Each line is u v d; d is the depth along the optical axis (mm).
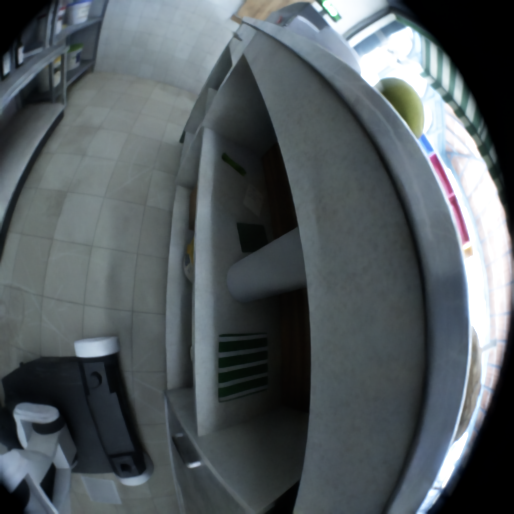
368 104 60
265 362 442
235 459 229
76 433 306
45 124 415
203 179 487
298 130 141
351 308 92
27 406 169
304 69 123
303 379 407
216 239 462
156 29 598
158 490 473
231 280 431
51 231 533
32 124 345
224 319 422
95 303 621
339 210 105
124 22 411
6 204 284
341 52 104
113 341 515
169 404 529
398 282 64
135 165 857
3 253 319
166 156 986
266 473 181
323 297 113
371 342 74
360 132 82
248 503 121
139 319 720
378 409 57
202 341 379
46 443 128
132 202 812
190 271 697
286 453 225
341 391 84
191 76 1131
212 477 214
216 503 183
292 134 149
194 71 1084
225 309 430
